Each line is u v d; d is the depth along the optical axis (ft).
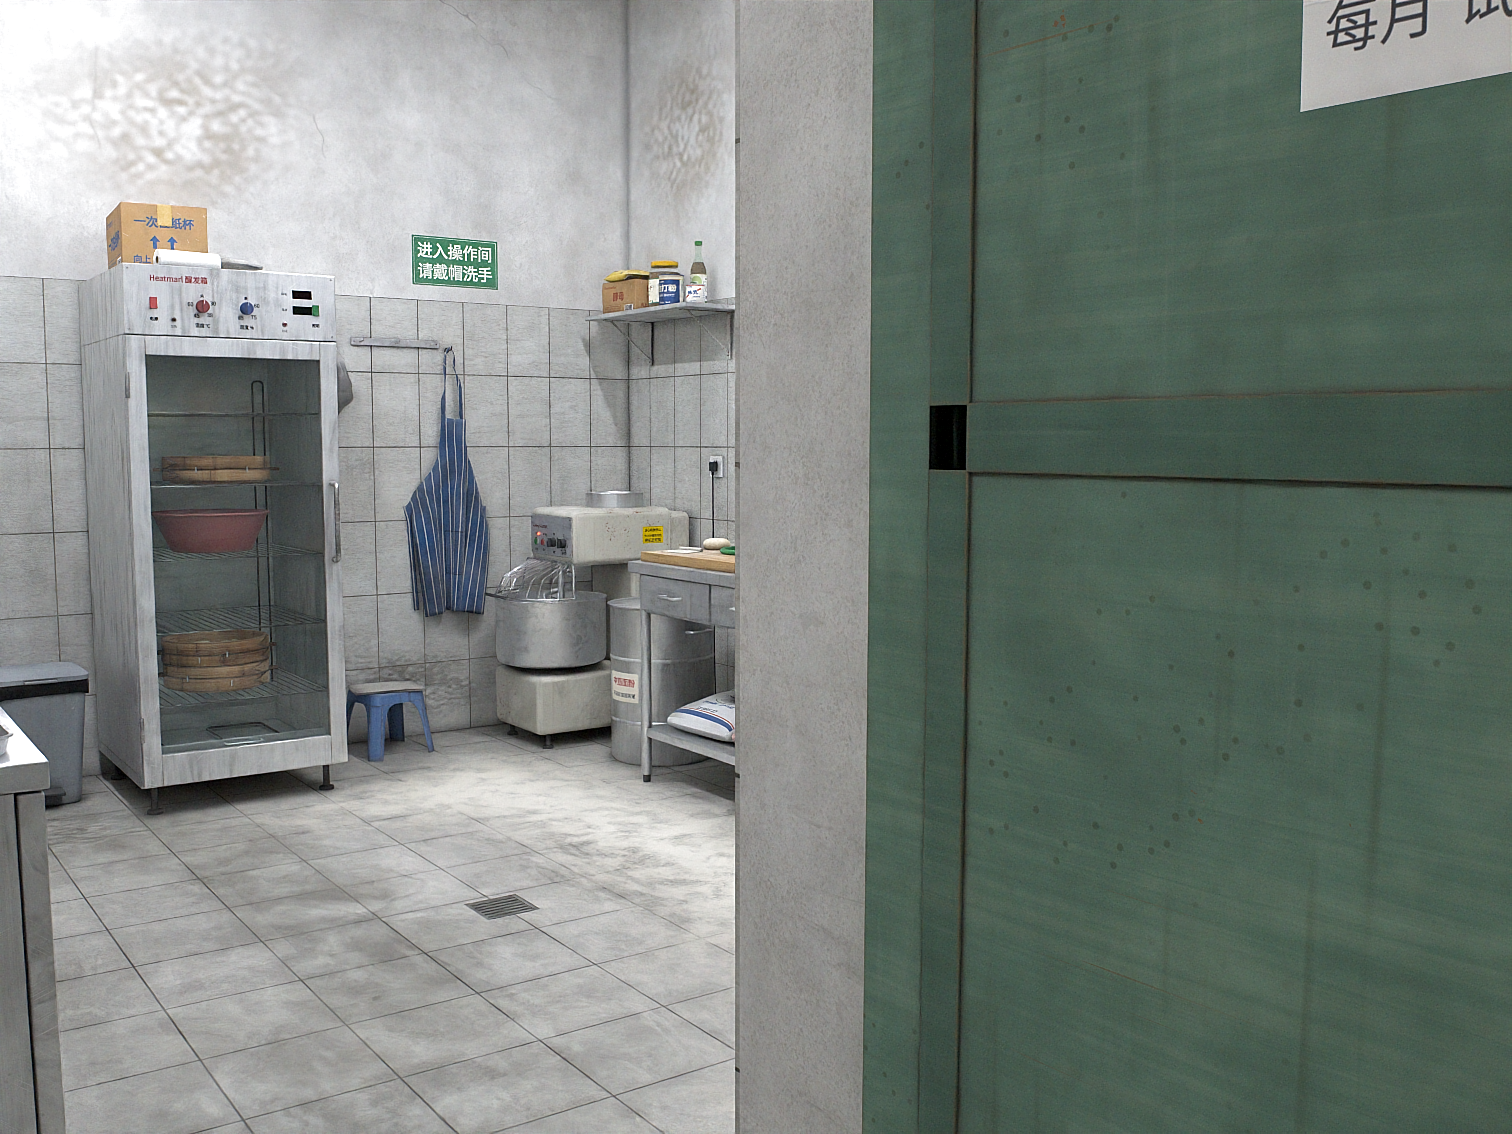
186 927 11.394
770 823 4.276
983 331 3.220
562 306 19.751
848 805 3.960
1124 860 2.991
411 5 18.077
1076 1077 3.132
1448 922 2.432
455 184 18.653
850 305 3.825
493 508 19.387
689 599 15.207
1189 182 2.759
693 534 19.326
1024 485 3.151
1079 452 3.005
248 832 14.202
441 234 18.598
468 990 10.130
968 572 3.301
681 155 19.021
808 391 3.998
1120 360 2.920
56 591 16.171
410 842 13.886
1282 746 2.674
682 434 19.405
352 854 13.468
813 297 3.954
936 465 3.349
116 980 10.245
